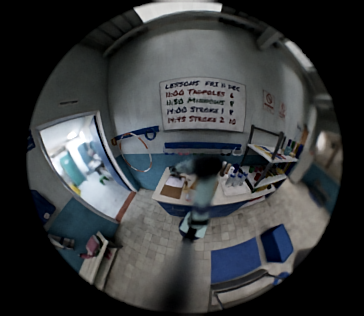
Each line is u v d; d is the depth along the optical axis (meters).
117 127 0.770
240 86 0.347
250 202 0.853
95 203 0.720
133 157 1.055
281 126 0.372
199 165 0.218
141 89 0.487
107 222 0.408
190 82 0.436
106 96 0.429
